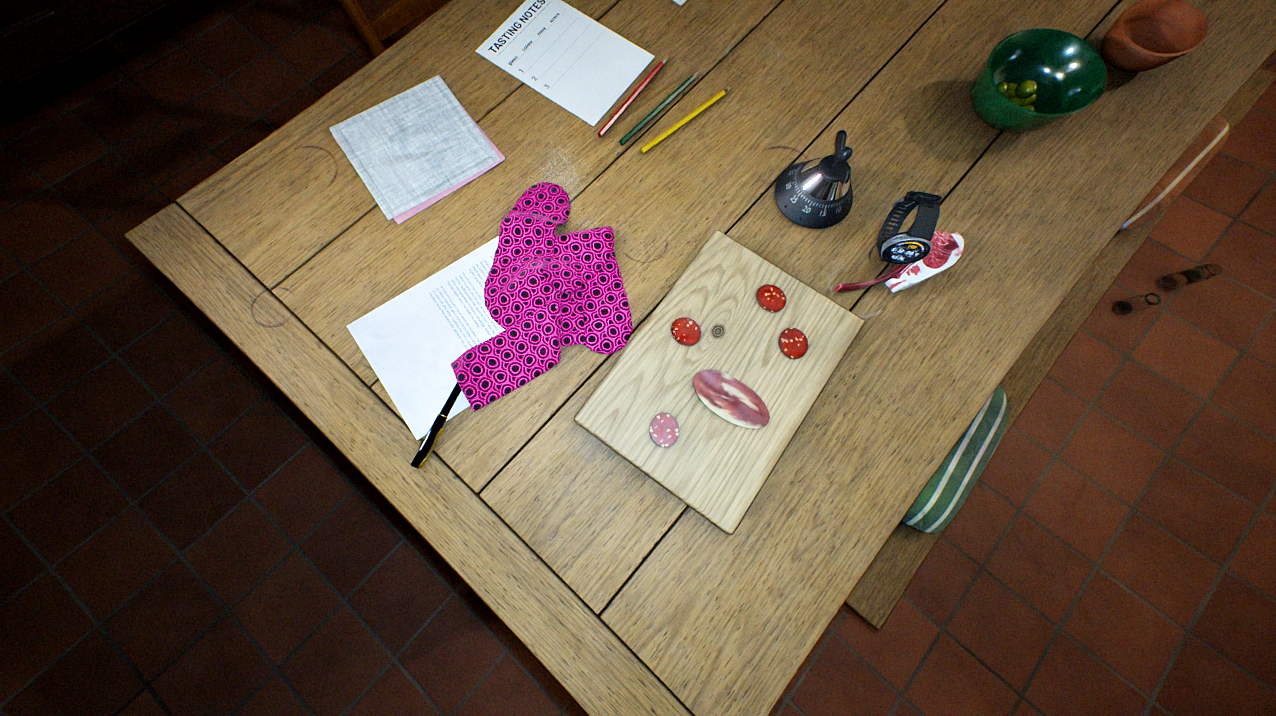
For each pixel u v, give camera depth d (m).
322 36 1.575
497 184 0.557
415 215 0.544
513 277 0.513
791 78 0.603
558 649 0.423
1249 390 1.278
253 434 1.220
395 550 1.146
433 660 1.083
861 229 0.545
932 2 0.636
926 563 1.151
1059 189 0.559
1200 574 1.157
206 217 0.539
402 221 0.540
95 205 1.392
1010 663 1.098
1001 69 0.580
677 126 0.574
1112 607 1.134
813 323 0.493
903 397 0.490
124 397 1.243
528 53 0.608
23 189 1.401
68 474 1.191
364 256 0.529
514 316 0.507
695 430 0.461
